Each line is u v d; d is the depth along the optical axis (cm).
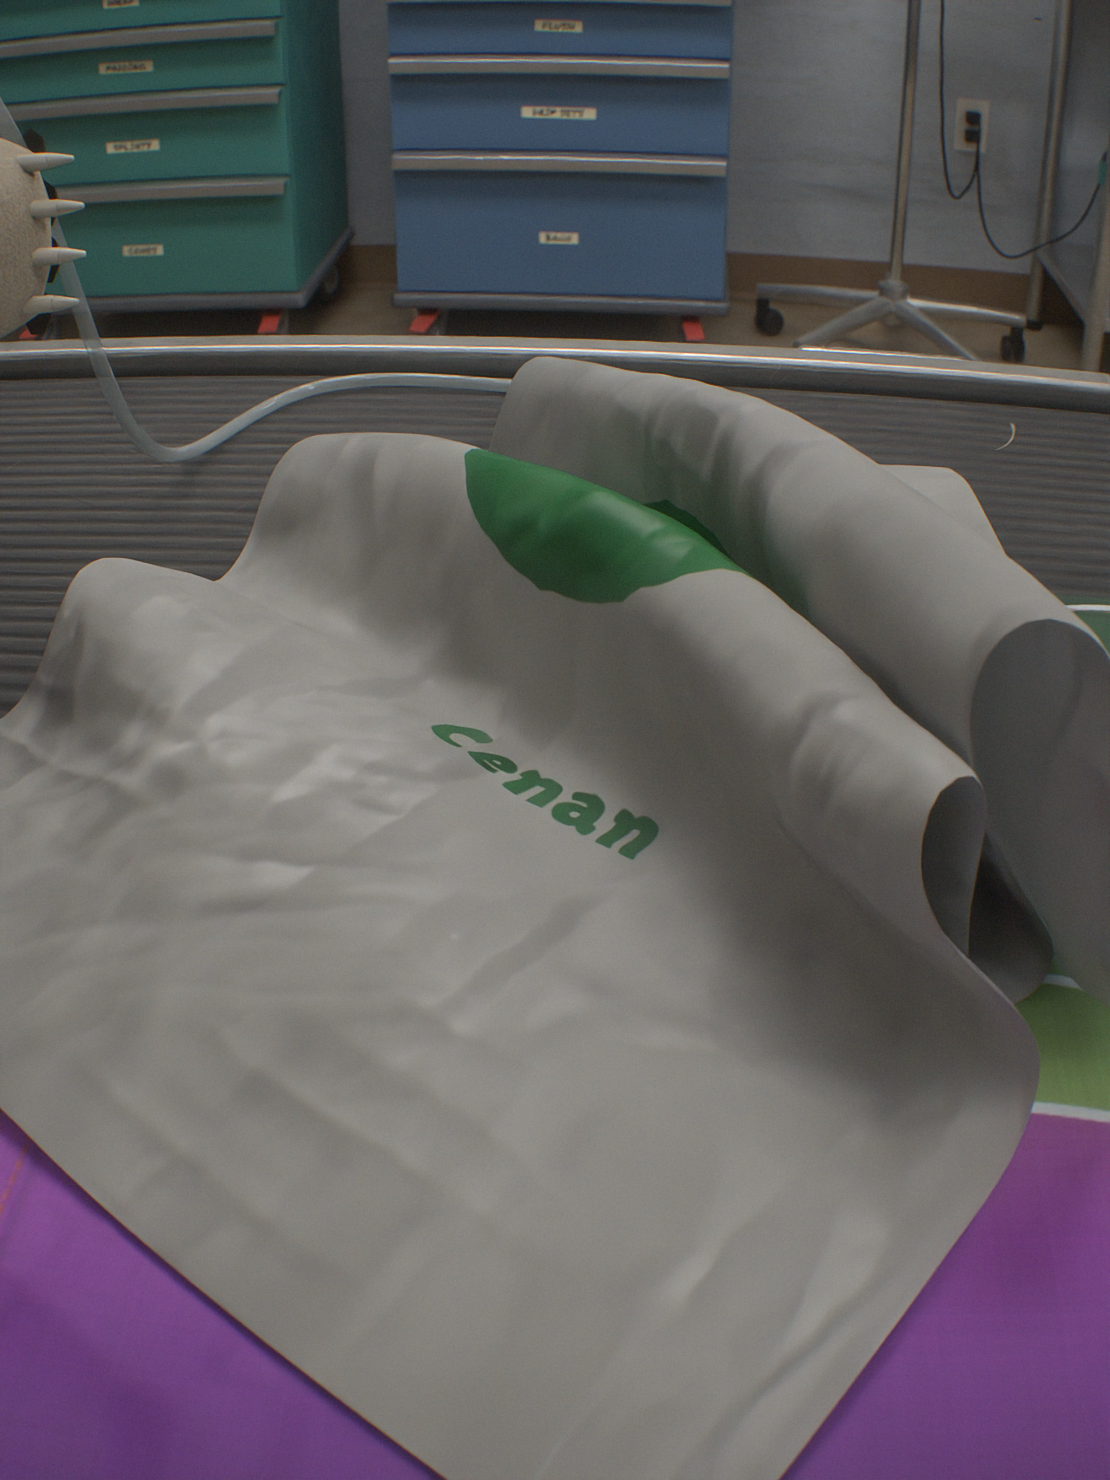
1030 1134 21.0
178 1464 16.7
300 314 304.8
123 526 37.0
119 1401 17.4
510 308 265.4
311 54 259.7
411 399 43.4
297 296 267.2
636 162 245.5
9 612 33.6
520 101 243.9
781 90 285.7
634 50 236.9
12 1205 19.9
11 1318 18.3
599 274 261.3
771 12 276.3
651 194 251.7
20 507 38.1
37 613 33.5
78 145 252.9
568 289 263.4
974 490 38.6
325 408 43.0
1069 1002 23.2
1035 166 288.5
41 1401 17.3
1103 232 242.4
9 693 30.8
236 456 40.4
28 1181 20.3
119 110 245.7
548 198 253.8
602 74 239.9
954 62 277.9
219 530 36.7
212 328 299.4
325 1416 17.4
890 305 272.5
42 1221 19.7
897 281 271.8
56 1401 17.3
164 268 266.4
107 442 41.4
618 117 244.1
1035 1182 20.2
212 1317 18.5
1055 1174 20.3
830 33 277.5
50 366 45.9
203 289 268.4
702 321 299.3
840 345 289.3
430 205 256.2
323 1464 16.8
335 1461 16.8
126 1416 17.2
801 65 282.2
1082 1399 17.2
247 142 251.3
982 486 38.9
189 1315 18.6
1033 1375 17.6
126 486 39.0
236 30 236.2
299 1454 16.9
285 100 246.5
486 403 43.1
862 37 277.2
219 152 252.7
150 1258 19.3
